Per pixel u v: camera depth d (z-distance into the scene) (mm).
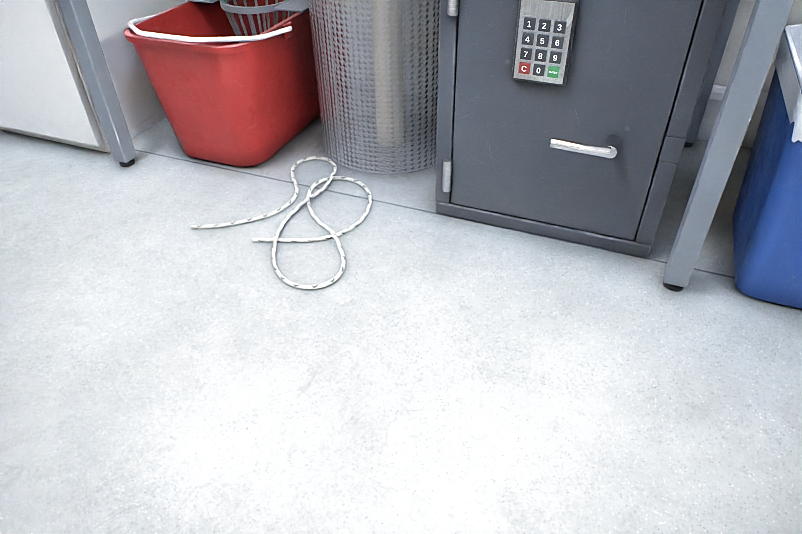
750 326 866
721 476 681
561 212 999
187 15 1262
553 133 920
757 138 966
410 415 757
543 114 907
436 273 972
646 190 917
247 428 745
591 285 942
